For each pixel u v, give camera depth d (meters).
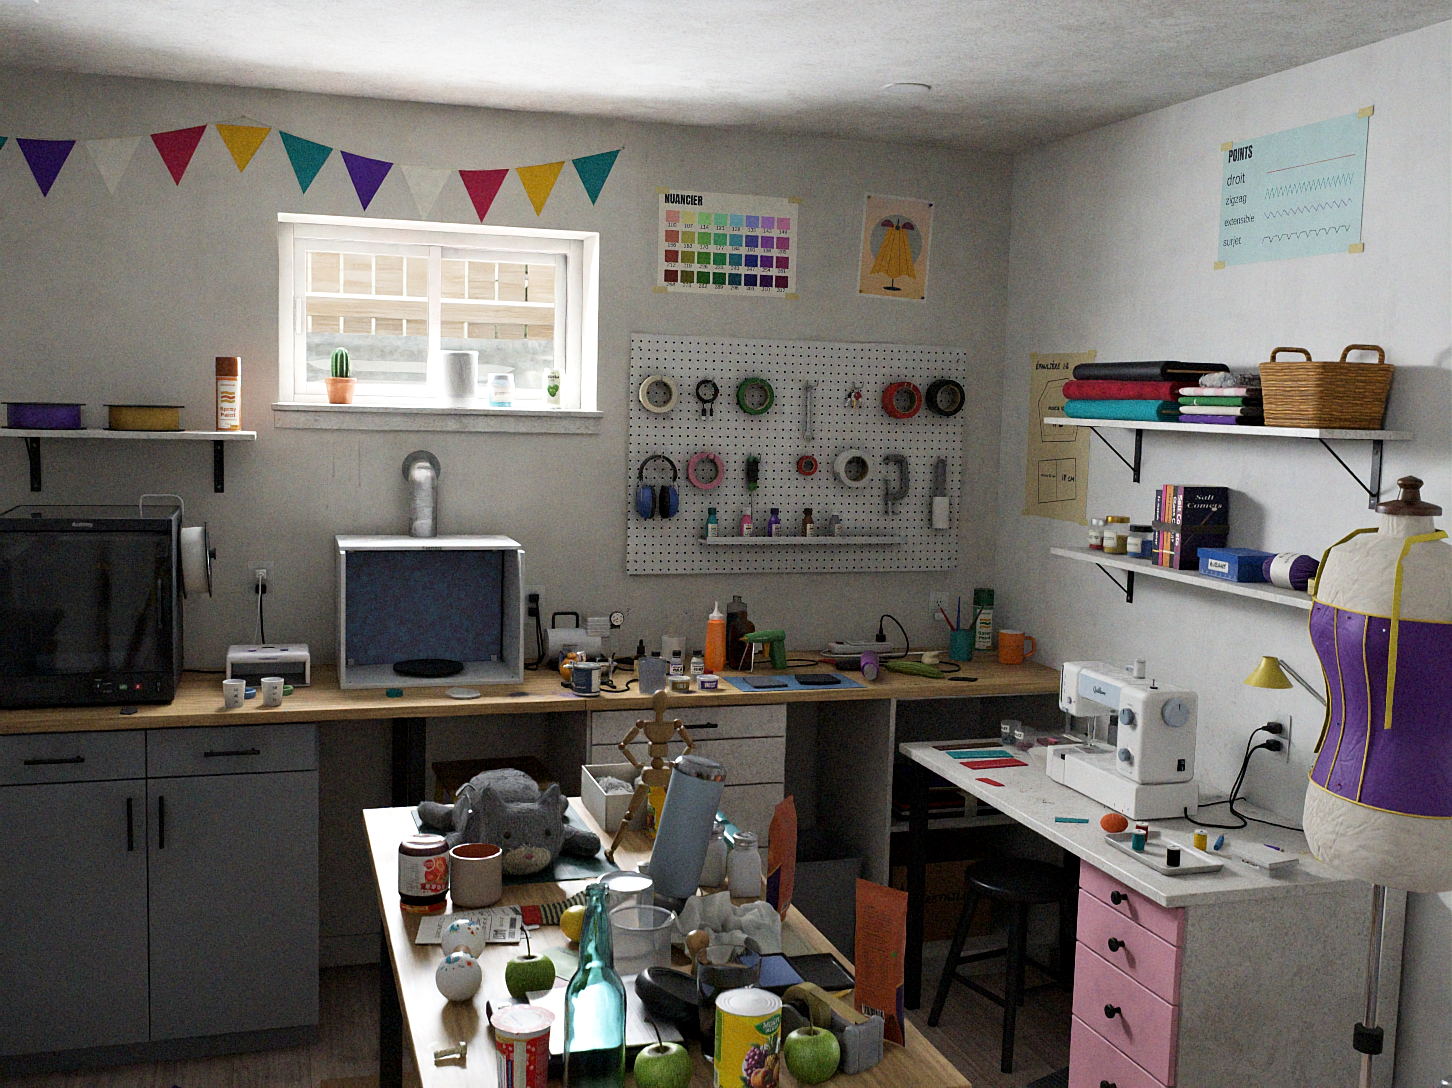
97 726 3.386
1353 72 3.166
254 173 3.935
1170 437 3.816
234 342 3.965
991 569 4.744
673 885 2.126
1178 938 2.844
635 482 4.327
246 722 3.487
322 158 3.981
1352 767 2.607
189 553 3.680
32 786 3.386
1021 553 4.577
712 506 4.408
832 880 4.132
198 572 3.689
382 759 4.207
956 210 4.573
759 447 4.434
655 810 2.568
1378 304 3.098
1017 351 4.597
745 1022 1.618
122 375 3.888
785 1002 1.794
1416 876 2.508
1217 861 2.979
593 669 3.763
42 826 3.402
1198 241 3.698
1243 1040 2.906
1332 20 2.939
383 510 4.133
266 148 3.938
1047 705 4.338
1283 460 3.390
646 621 4.405
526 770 3.975
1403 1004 3.037
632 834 2.604
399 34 3.275
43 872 3.413
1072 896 4.148
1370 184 3.119
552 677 4.012
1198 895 2.824
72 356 3.846
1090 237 4.185
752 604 4.504
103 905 3.461
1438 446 2.940
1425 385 2.972
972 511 4.701
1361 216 3.143
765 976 1.947
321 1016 3.881
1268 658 3.154
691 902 2.114
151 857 3.483
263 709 3.518
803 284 4.445
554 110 4.110
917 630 4.686
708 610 4.462
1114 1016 3.053
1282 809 3.398
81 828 3.428
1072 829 3.224
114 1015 3.496
